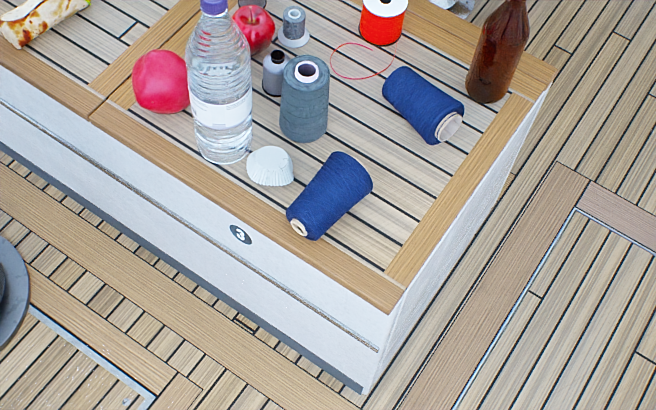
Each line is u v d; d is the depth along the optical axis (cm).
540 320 163.4
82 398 150.2
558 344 161.0
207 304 161.1
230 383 153.2
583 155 184.4
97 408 149.5
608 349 161.1
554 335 161.9
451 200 124.3
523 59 139.4
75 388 151.1
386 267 118.0
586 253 171.7
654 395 156.9
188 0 141.7
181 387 152.3
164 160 124.9
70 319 157.8
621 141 186.9
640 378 158.4
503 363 158.4
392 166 126.9
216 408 150.7
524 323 162.8
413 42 139.9
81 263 163.8
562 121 188.9
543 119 188.8
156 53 122.5
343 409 152.0
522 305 164.8
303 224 115.2
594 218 176.2
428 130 124.1
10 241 165.4
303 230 115.7
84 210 169.9
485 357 158.8
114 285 161.9
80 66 133.2
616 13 207.2
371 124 130.7
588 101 192.3
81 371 152.8
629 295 167.3
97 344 155.6
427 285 140.6
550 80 137.6
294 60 119.9
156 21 139.0
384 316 122.0
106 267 163.7
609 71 197.3
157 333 157.4
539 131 187.0
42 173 170.3
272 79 128.9
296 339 152.6
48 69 132.4
